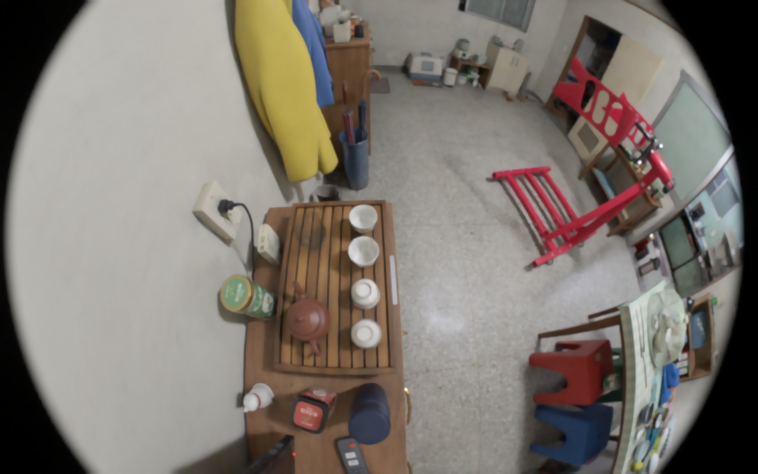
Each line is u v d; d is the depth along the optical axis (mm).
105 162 117
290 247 506
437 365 1046
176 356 231
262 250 460
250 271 542
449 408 919
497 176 1560
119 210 153
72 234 73
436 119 2112
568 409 777
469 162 1787
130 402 101
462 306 1204
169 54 166
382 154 1806
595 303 1130
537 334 1083
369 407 250
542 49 1999
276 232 589
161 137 216
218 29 256
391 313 425
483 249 1381
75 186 73
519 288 1241
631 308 424
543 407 802
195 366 270
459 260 1345
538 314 1146
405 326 1157
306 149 655
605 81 1175
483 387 963
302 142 627
